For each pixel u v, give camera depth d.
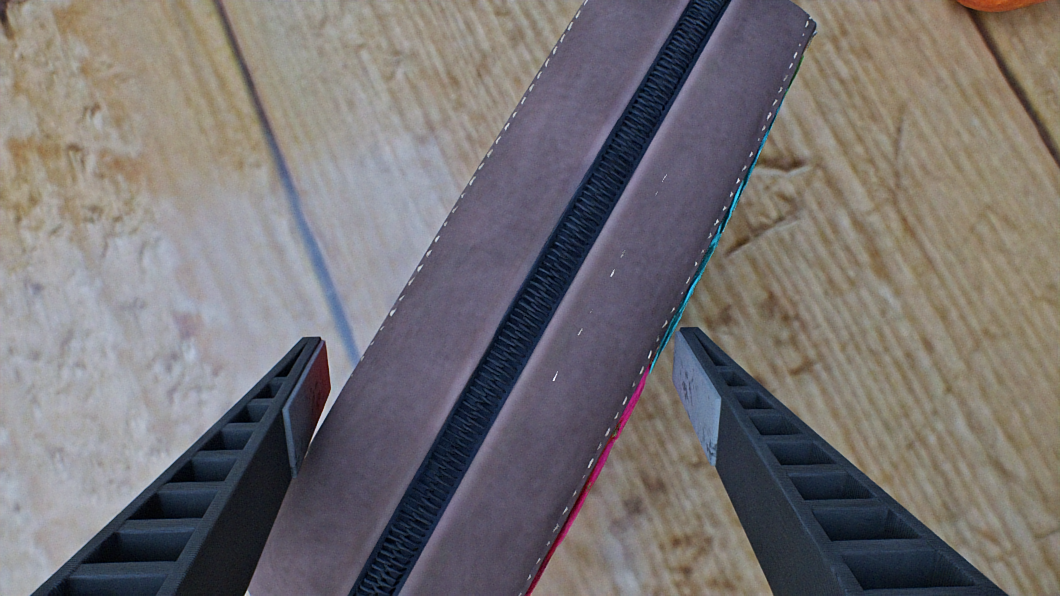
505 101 0.265
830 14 0.278
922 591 0.087
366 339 0.245
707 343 0.156
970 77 0.276
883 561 0.094
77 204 0.250
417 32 0.269
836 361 0.251
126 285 0.245
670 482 0.241
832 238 0.260
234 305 0.246
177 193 0.252
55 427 0.235
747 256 0.257
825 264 0.258
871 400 0.249
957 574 0.091
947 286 0.259
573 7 0.274
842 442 0.246
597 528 0.237
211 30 0.265
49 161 0.253
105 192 0.251
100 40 0.262
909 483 0.244
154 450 0.235
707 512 0.239
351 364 0.243
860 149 0.268
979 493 0.245
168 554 0.102
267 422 0.127
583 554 0.235
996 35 0.280
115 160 0.254
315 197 0.254
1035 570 0.240
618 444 0.242
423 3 0.271
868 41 0.277
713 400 0.136
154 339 0.242
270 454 0.126
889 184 0.265
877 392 0.250
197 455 0.118
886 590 0.087
